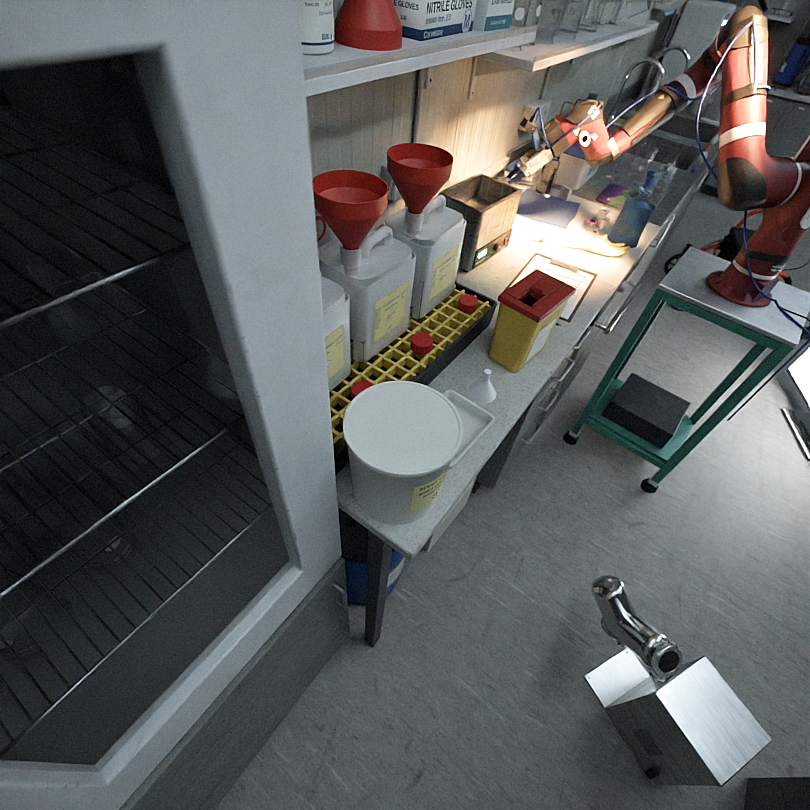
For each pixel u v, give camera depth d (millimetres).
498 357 1134
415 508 784
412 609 1597
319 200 744
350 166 1212
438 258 1033
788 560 1859
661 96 1370
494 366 1143
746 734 1149
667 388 2499
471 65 1431
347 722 1363
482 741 1362
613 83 2693
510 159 1990
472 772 1311
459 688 1449
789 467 2195
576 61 2086
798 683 1549
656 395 1980
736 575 1794
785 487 2111
